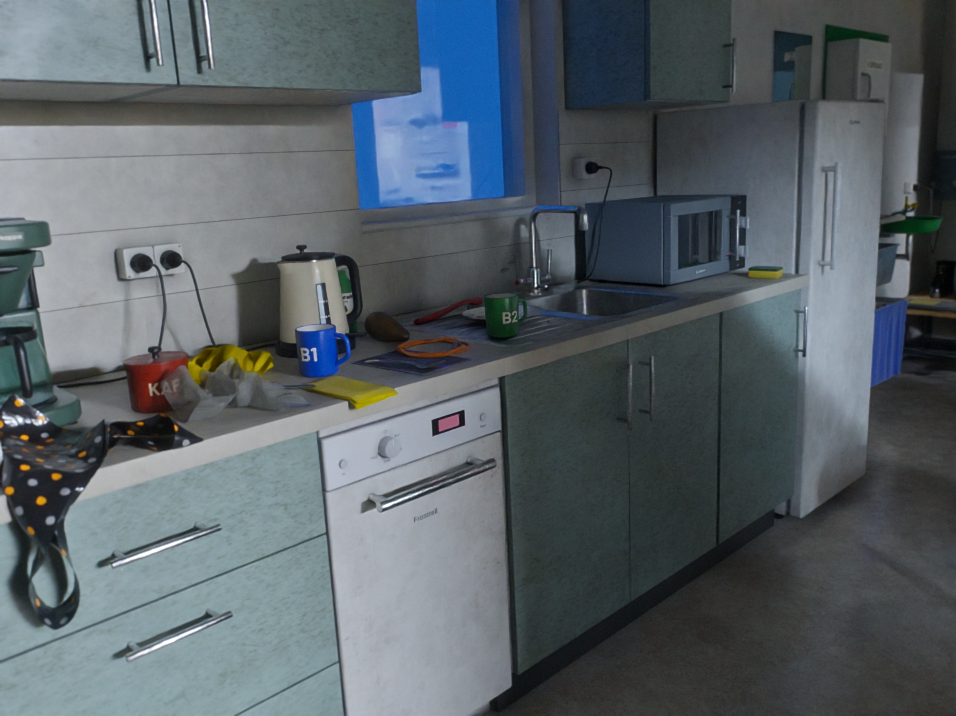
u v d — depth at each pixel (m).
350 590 1.558
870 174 2.914
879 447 3.642
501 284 2.572
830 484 3.014
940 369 4.847
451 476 1.626
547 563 1.950
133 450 1.252
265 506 1.397
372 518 1.573
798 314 2.703
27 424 1.320
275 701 1.461
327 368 1.642
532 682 2.081
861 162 2.849
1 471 1.141
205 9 1.448
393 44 1.786
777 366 2.646
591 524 2.052
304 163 2.038
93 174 1.700
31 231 1.311
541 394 1.858
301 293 1.804
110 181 1.725
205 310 1.907
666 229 2.479
